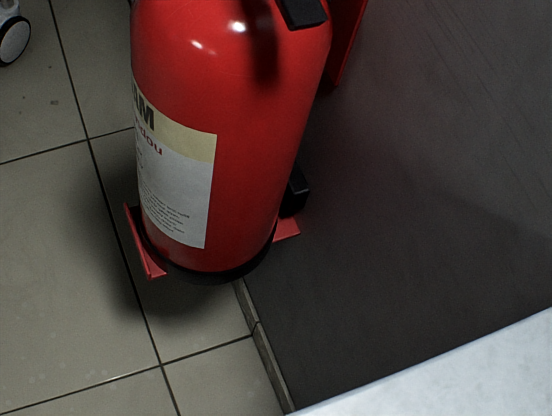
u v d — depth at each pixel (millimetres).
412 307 576
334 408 286
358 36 529
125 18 1443
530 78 356
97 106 1334
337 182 654
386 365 665
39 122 1300
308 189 726
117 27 1429
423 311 558
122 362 1120
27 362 1094
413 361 603
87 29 1417
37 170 1253
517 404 297
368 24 509
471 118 421
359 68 544
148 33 451
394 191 549
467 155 437
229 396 1122
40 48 1379
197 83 450
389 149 536
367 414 286
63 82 1349
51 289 1157
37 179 1245
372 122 550
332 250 718
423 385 296
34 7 1427
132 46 478
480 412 293
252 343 1168
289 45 447
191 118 482
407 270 566
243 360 1152
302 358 944
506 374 303
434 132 467
